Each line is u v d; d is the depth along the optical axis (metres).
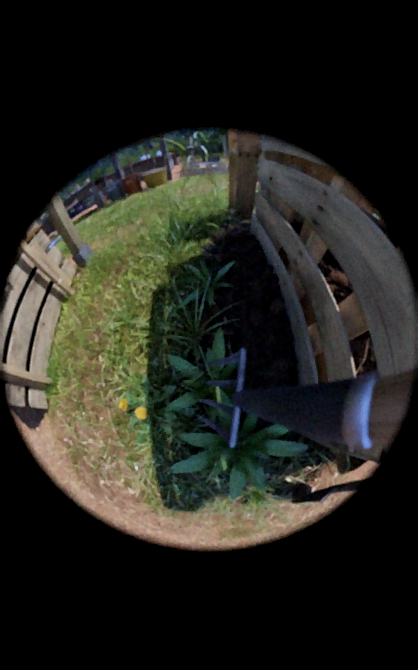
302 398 0.094
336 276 0.421
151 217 0.877
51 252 0.487
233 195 0.749
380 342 0.130
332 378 0.263
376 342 0.139
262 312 0.506
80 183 3.235
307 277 0.328
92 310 0.623
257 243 0.589
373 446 0.102
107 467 0.397
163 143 0.758
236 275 0.589
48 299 0.552
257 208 0.517
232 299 0.547
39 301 0.476
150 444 0.435
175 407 0.433
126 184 1.205
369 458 0.096
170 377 0.530
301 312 0.402
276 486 0.326
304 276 0.341
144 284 0.679
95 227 1.078
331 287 0.401
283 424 0.111
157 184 1.350
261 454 0.342
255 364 0.464
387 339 0.114
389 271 0.087
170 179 1.511
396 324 0.094
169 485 0.380
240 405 0.205
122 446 0.423
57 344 0.577
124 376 0.521
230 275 0.621
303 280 0.351
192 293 0.612
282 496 0.303
